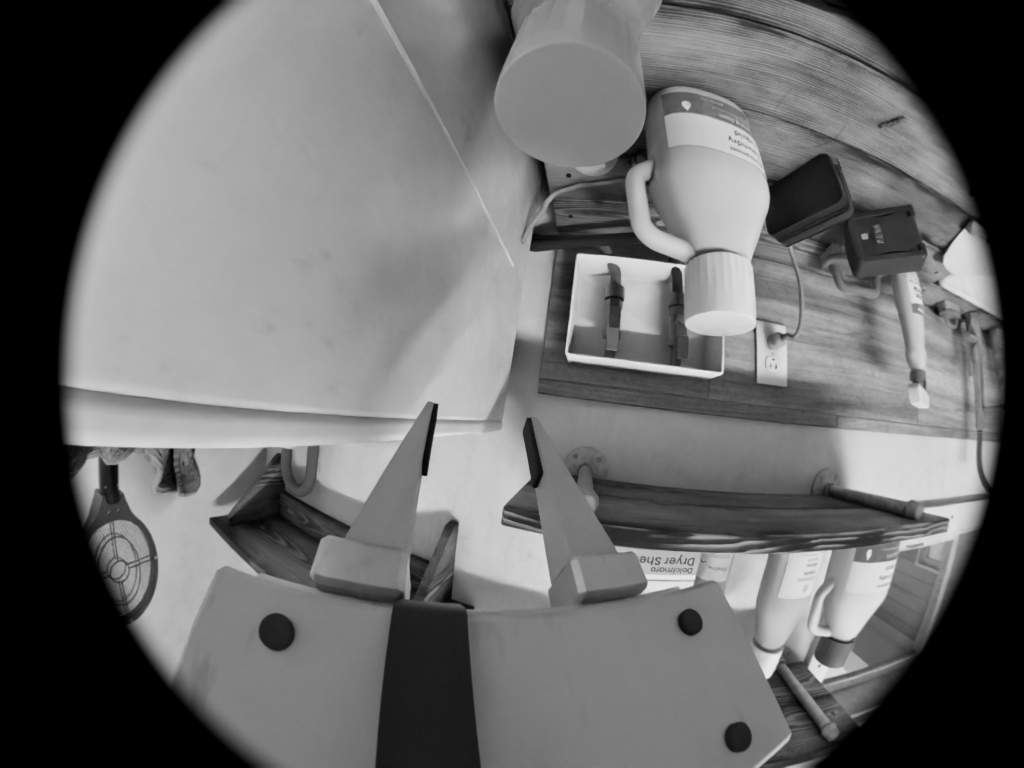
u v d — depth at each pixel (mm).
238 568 501
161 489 87
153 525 296
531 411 523
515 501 297
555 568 78
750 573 398
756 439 438
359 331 148
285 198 87
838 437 398
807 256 406
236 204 67
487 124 251
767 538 220
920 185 155
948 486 284
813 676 268
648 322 492
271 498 564
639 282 505
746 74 172
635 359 487
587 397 498
